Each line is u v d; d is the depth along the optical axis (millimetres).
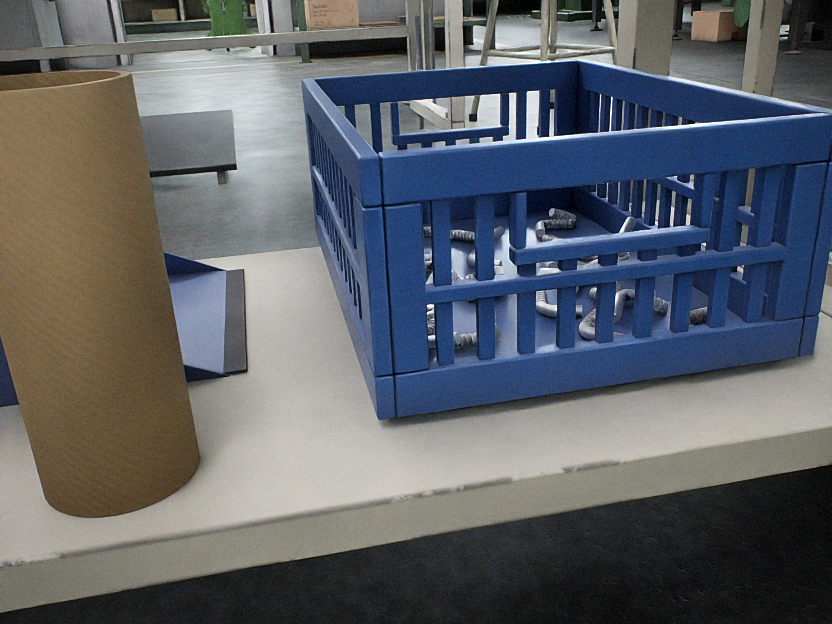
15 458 475
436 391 481
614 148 446
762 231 492
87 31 4967
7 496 439
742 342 516
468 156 430
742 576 606
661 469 453
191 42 2120
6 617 601
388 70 4113
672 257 486
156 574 407
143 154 390
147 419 410
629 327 580
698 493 703
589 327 560
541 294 621
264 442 479
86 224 363
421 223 439
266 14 5142
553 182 446
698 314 575
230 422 503
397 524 428
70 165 351
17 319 376
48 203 353
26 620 597
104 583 403
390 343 463
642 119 707
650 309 496
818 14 3999
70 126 347
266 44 2161
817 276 509
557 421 486
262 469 452
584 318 579
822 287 513
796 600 581
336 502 420
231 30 5826
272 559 419
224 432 492
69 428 396
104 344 384
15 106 335
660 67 878
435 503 428
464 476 437
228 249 1422
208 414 513
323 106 597
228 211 1664
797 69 3394
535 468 441
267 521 410
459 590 606
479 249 456
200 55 5597
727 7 8429
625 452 451
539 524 674
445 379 479
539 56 2255
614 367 502
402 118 2674
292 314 663
